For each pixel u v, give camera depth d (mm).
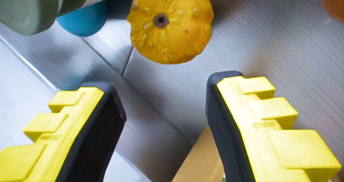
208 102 65
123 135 258
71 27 188
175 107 265
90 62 286
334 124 148
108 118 60
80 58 282
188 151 293
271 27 132
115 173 265
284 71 145
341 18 77
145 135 273
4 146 224
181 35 105
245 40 148
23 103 254
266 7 126
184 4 103
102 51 287
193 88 218
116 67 292
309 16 116
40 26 85
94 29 200
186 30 104
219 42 162
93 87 63
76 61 277
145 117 286
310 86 141
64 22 183
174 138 292
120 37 240
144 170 250
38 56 255
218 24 153
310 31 120
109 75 291
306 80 140
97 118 54
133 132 267
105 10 196
